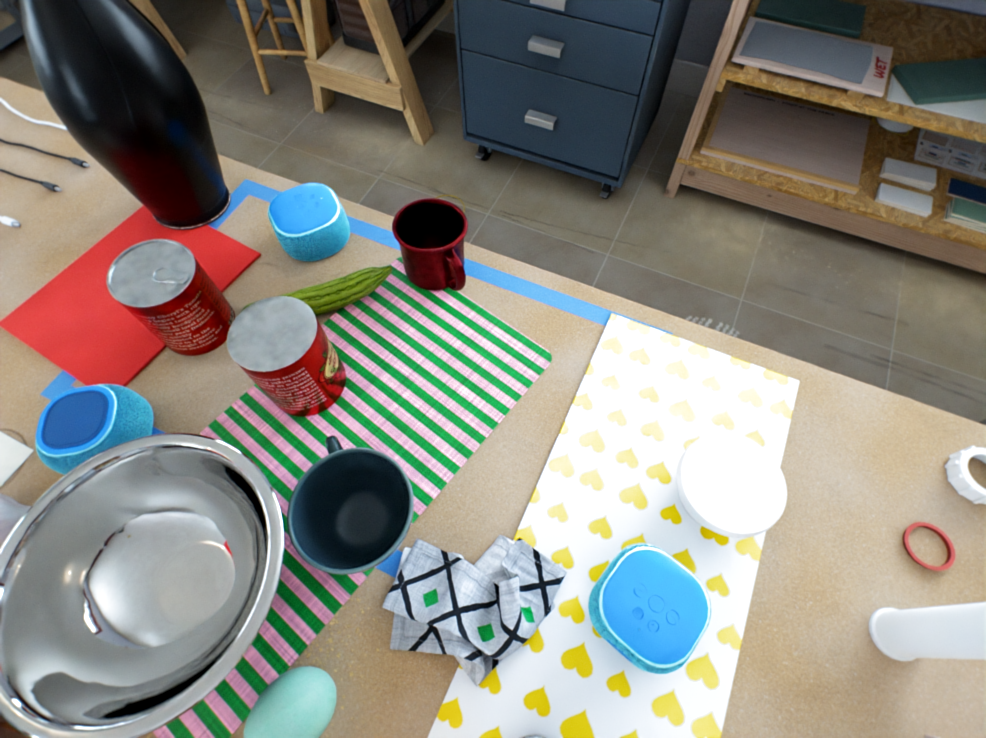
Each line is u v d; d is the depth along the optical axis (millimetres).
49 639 442
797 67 1443
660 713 456
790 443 572
